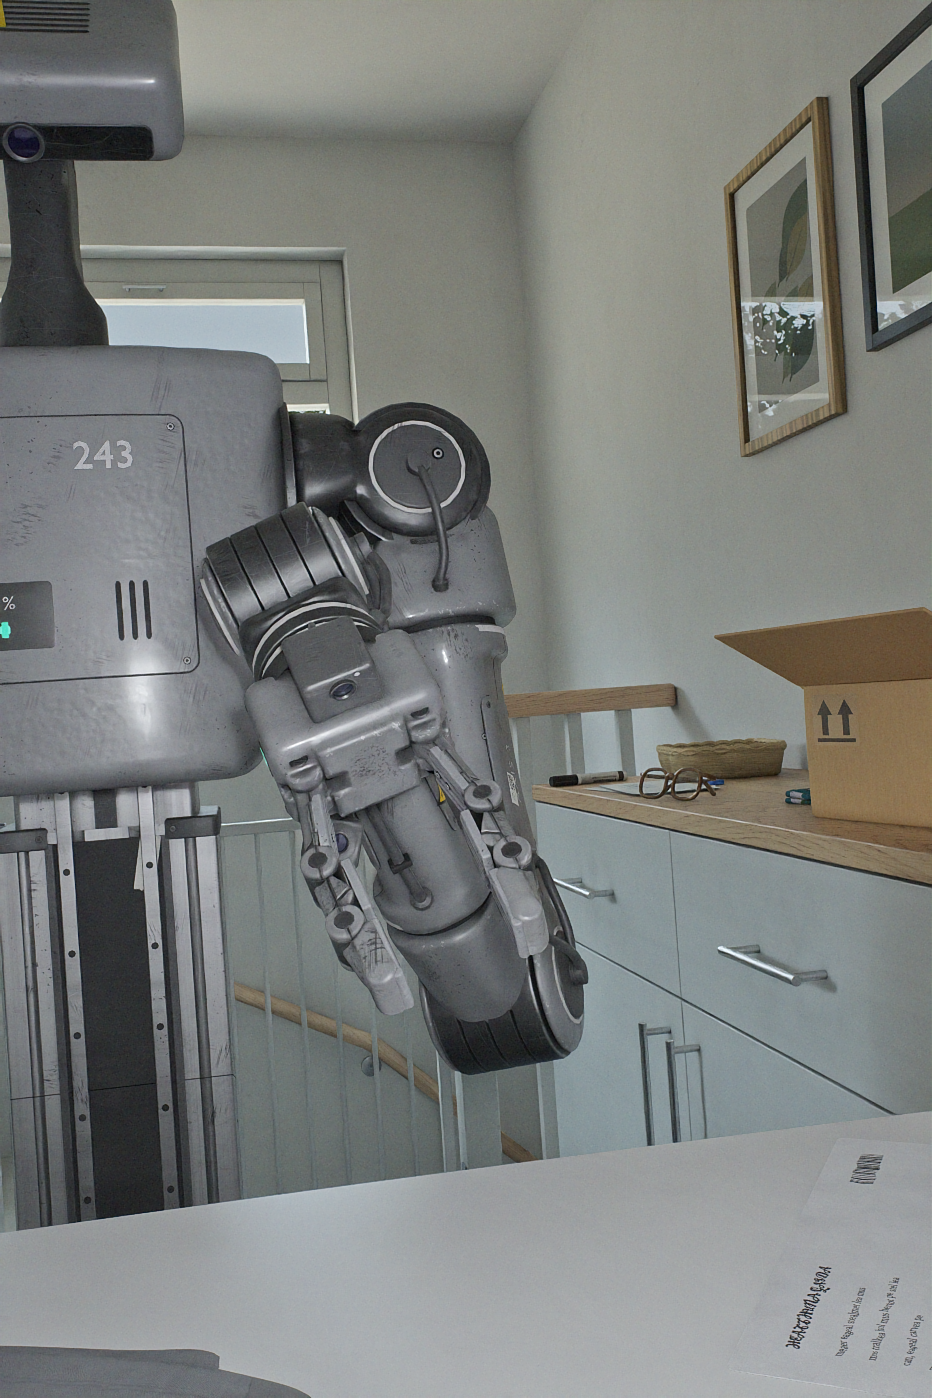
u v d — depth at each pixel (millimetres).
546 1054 793
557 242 3141
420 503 844
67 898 984
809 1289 457
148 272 3348
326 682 536
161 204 3269
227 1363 434
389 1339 442
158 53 804
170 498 814
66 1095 984
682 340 2449
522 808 855
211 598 635
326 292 3441
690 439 2442
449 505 851
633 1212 535
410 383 3393
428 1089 3297
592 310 2928
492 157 3446
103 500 804
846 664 1226
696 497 2433
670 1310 449
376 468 844
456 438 861
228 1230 546
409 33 2868
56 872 986
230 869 3281
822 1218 516
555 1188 566
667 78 2441
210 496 824
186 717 815
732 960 1410
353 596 610
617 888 1767
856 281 1843
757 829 1322
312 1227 542
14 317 852
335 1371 424
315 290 3423
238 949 3282
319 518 637
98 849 991
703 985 1495
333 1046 3328
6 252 3247
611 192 2764
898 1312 437
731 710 2344
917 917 1050
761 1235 505
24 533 796
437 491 847
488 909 739
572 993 804
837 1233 501
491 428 3436
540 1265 491
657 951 1633
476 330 3431
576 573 3166
